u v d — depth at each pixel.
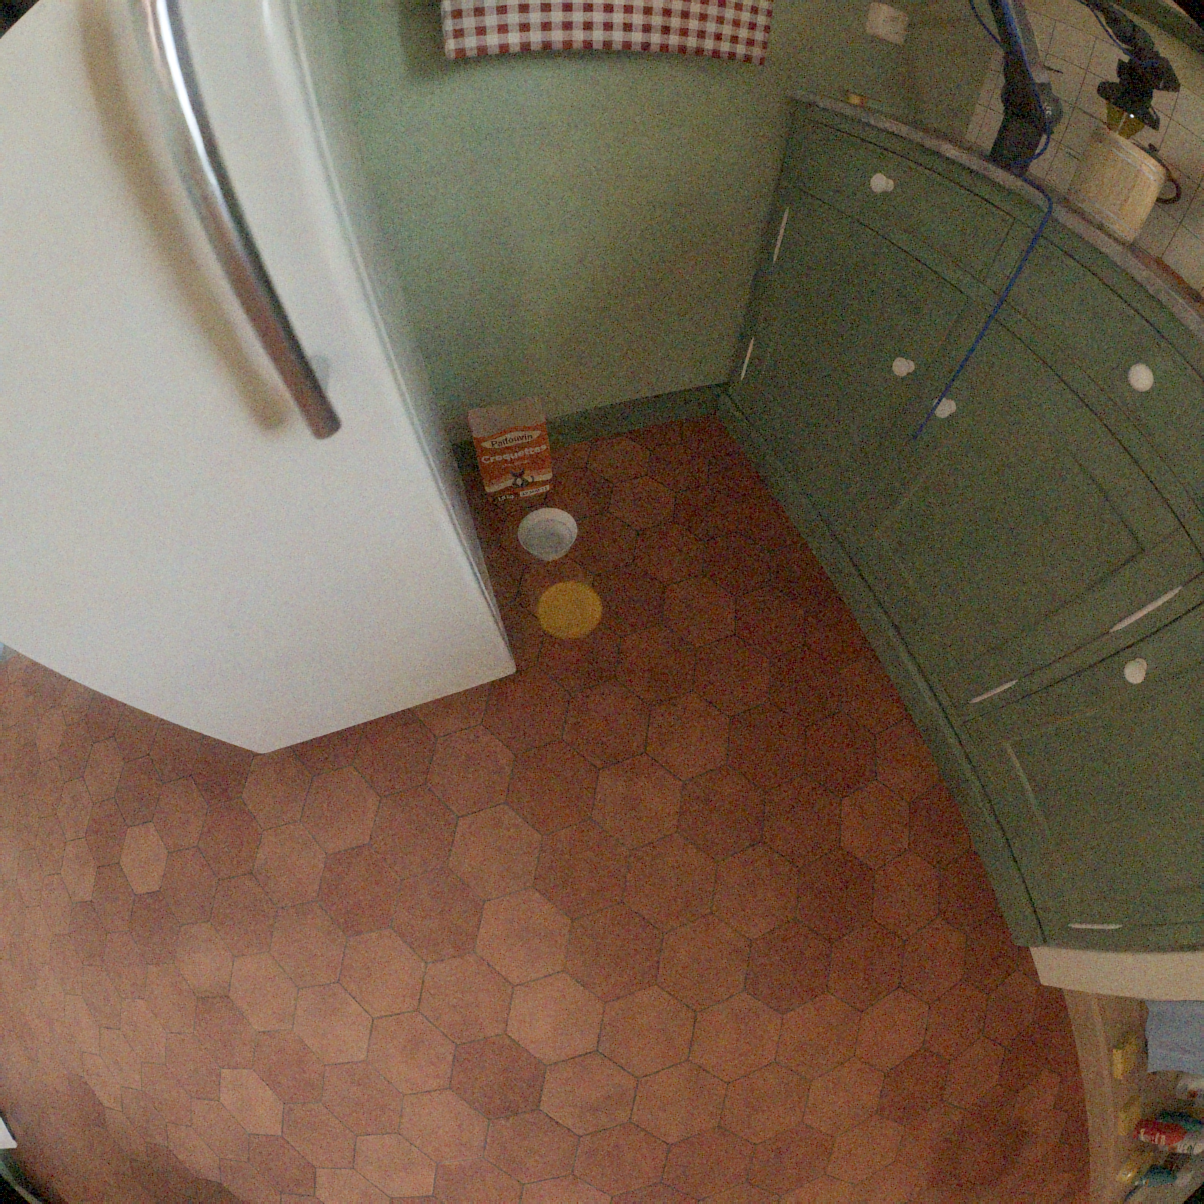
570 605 0.993
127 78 0.063
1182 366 0.253
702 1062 0.598
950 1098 0.506
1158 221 0.352
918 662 0.851
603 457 1.203
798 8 0.394
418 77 0.416
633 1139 0.526
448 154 0.543
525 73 0.460
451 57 0.365
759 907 0.729
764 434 1.124
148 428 0.235
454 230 0.663
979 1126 0.453
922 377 0.638
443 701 0.896
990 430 0.557
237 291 0.163
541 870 0.758
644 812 0.809
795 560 1.067
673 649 0.958
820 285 0.757
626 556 1.060
